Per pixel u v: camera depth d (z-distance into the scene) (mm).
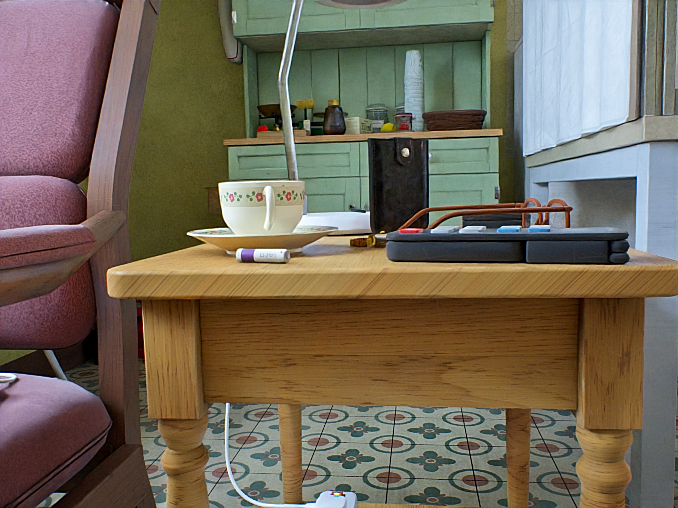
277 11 2442
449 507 929
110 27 949
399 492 1411
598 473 463
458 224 2303
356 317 482
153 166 2878
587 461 472
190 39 2794
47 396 769
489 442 1674
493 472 1498
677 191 892
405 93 2491
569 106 1299
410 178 686
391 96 2696
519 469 885
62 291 847
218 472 1536
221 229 631
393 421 1844
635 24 1900
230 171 2383
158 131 2858
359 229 760
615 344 446
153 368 493
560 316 462
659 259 447
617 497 465
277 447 1678
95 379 2350
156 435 1784
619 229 441
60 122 877
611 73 995
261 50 2712
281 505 834
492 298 467
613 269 419
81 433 758
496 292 429
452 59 2661
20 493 637
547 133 1552
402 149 674
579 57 1235
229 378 500
